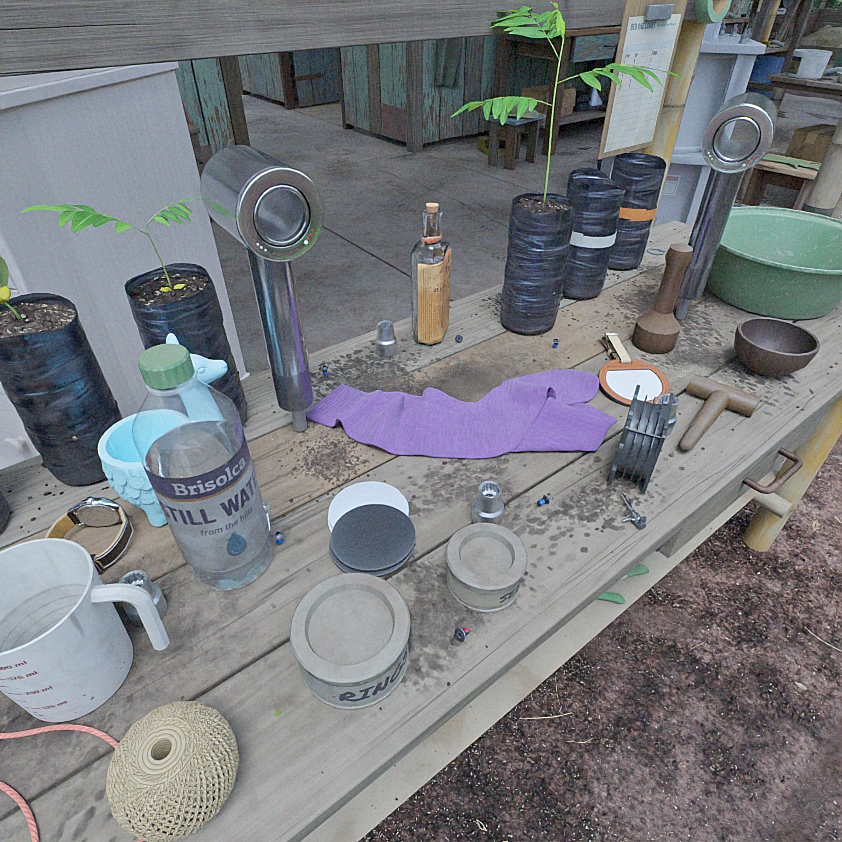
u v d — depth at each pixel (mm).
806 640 1114
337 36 603
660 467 615
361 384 736
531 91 3990
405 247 2673
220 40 539
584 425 648
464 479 599
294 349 577
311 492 587
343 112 4536
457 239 2750
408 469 613
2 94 773
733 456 629
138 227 1072
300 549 529
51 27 461
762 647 1103
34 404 519
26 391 509
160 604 466
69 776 385
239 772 383
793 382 740
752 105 646
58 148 880
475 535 496
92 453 570
